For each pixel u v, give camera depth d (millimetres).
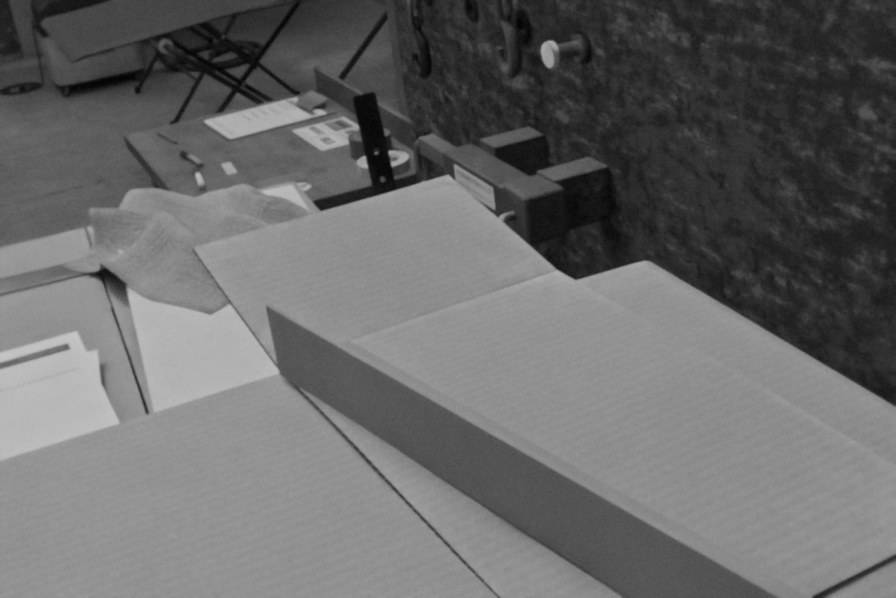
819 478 583
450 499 600
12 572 592
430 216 880
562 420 653
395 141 3095
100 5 5121
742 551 540
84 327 1323
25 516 634
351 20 8459
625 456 617
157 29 4648
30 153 6462
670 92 1749
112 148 6385
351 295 801
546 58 1921
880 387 1510
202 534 603
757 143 1598
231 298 800
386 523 595
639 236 1945
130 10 4965
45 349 1249
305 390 710
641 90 1818
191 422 702
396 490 614
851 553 532
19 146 6599
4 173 6201
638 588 511
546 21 2025
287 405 707
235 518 612
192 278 1331
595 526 520
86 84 7653
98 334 1303
